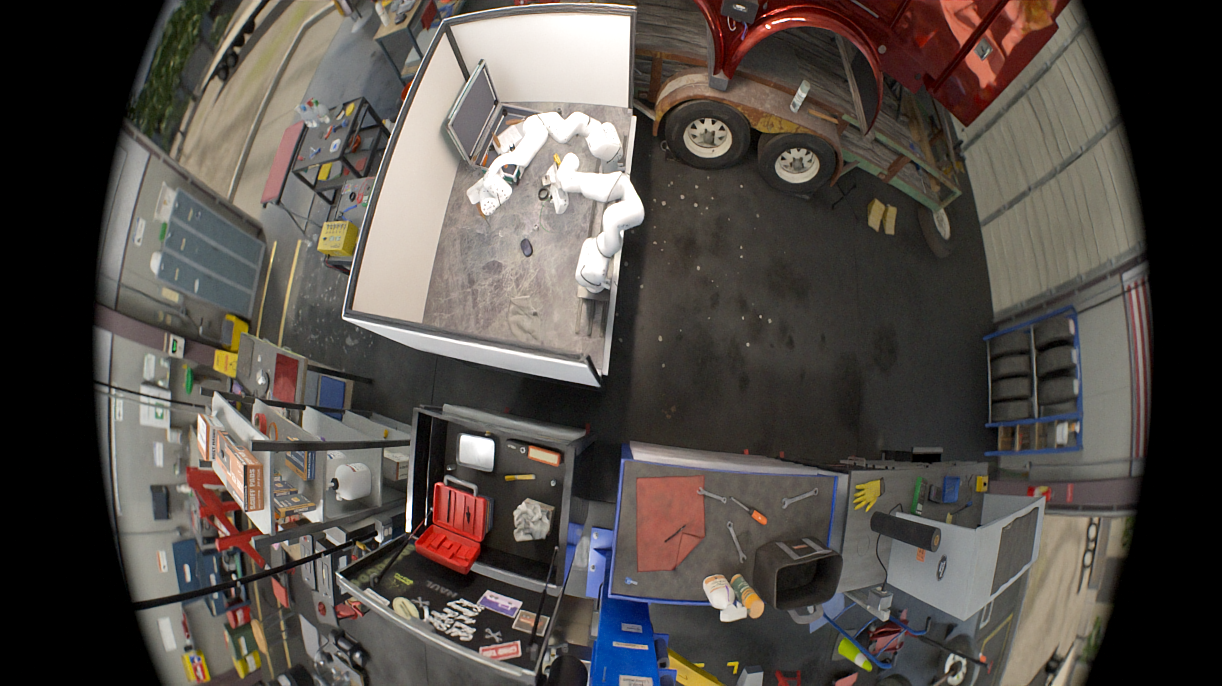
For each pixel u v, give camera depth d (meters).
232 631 1.379
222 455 0.613
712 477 1.275
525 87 1.801
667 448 1.798
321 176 2.199
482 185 1.361
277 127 3.011
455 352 1.367
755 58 2.319
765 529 1.242
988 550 0.665
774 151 2.276
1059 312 1.186
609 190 1.173
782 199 2.701
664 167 2.721
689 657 2.159
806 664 2.112
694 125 2.395
